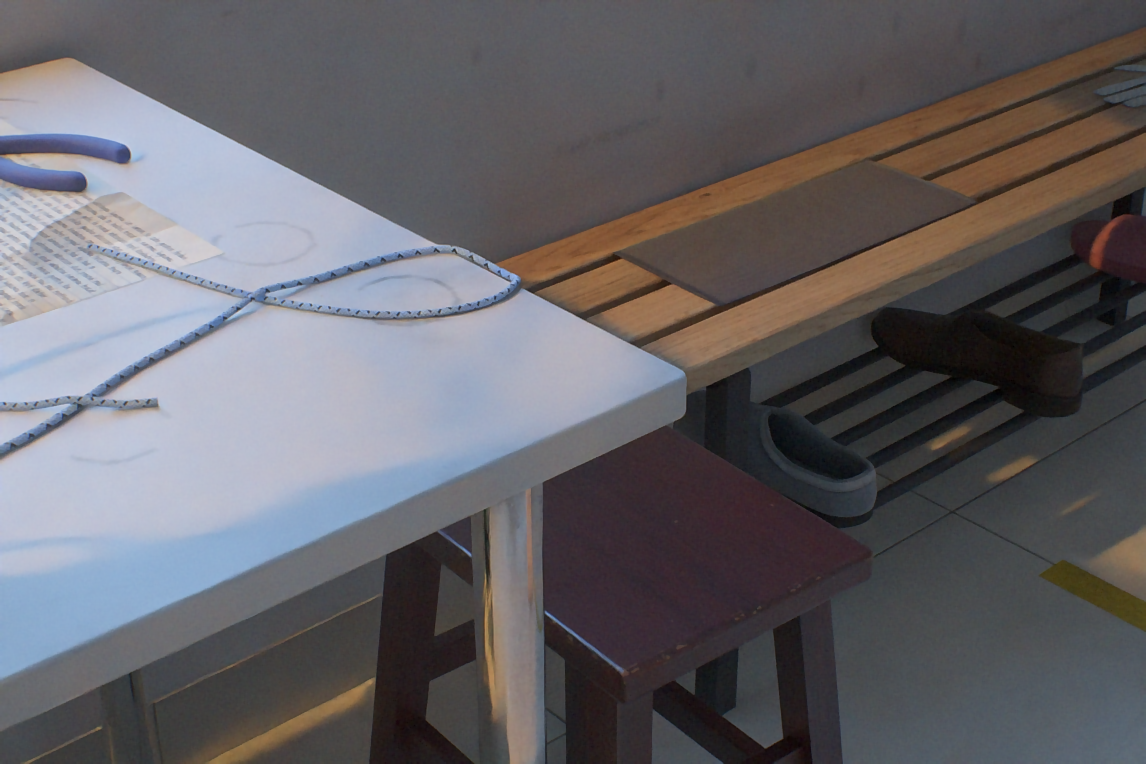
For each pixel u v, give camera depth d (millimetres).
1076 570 2071
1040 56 2318
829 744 1421
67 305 1020
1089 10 2355
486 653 1024
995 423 2363
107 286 1041
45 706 745
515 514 975
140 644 767
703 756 1796
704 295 1720
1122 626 1979
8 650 744
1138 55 2341
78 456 878
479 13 1679
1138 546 2114
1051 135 2087
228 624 796
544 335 986
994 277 2434
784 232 1848
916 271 1780
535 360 961
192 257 1075
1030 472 2258
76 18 1412
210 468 868
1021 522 2160
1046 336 2115
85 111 1290
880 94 2124
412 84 1657
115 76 1453
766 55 1966
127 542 813
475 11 1675
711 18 1887
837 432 2316
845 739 1818
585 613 1265
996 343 2098
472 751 1805
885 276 1761
